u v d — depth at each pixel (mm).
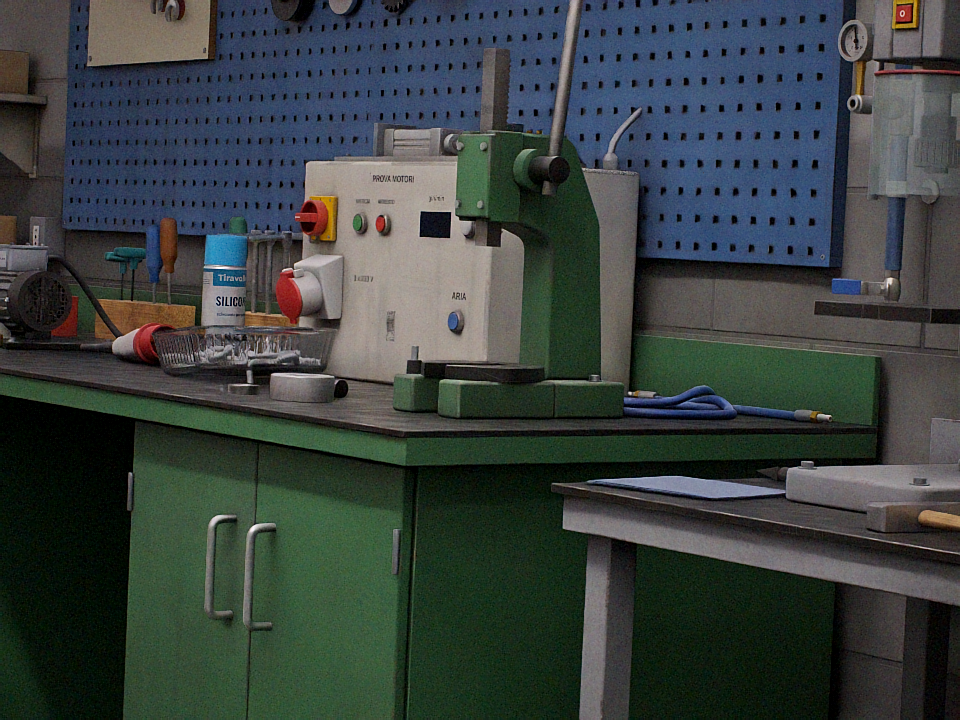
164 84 4666
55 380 3412
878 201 3193
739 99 3373
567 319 3070
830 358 3215
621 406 3078
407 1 4019
